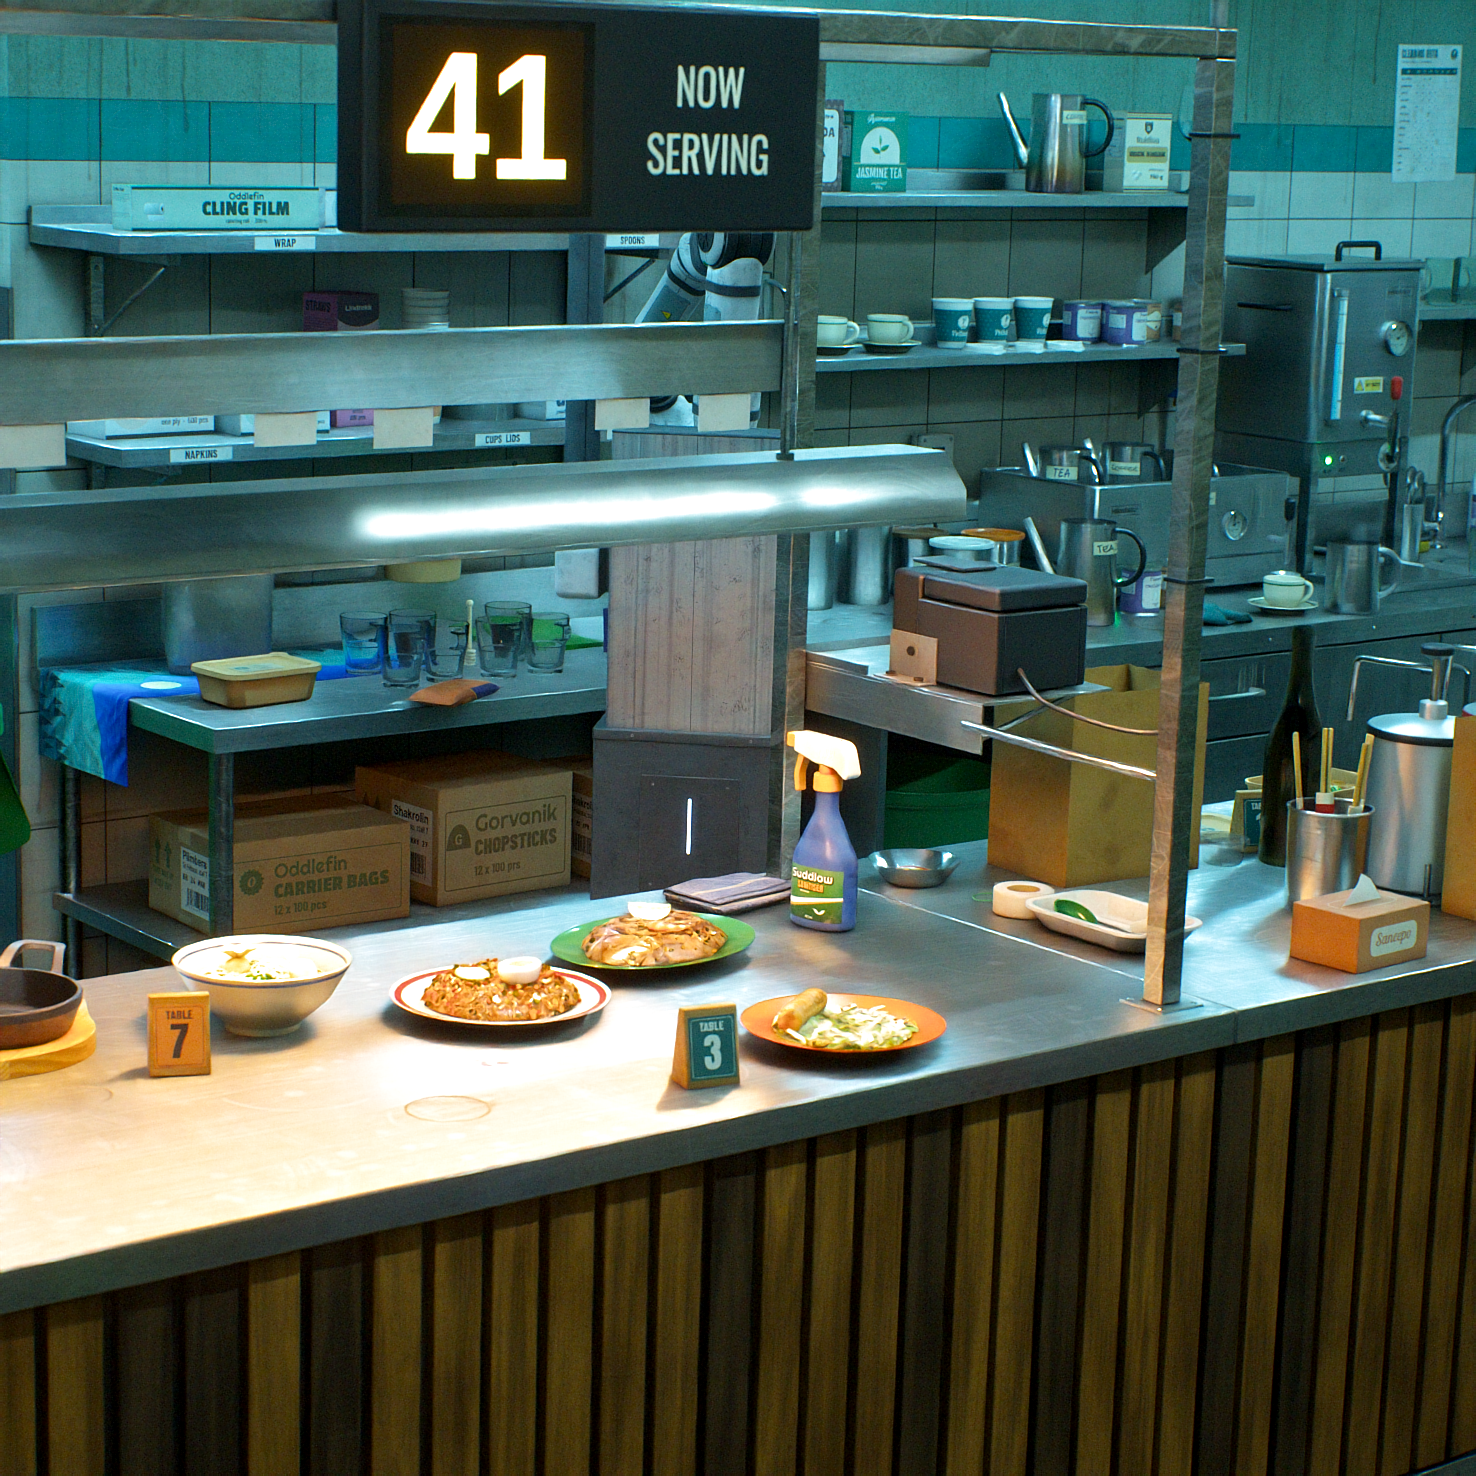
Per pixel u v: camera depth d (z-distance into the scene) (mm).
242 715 5095
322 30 3098
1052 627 3840
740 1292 3215
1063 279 6732
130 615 5526
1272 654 6238
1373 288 6789
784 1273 3247
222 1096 3155
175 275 5501
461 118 2761
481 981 3421
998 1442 3477
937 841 5944
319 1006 3360
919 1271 3360
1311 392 6752
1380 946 3736
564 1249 3071
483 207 2790
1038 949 3781
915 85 6403
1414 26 7239
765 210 2976
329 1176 2938
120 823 5620
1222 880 4139
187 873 5308
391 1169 2962
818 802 3821
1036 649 3830
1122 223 6805
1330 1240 3755
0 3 2544
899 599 3914
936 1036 3350
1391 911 3740
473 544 3251
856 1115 3242
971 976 3659
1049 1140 3446
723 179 2941
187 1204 2855
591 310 4830
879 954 3739
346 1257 2920
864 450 3641
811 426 3953
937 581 3859
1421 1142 3825
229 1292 2851
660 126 2889
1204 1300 3650
